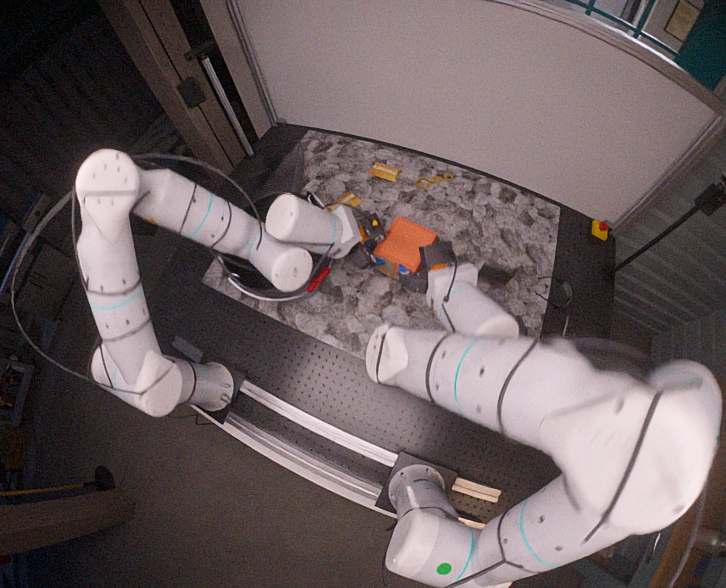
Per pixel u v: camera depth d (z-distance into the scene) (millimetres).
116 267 347
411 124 1057
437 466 724
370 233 685
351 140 1223
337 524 1409
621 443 123
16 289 1392
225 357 922
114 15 536
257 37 848
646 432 108
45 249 1626
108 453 1565
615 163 745
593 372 189
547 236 998
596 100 602
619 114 591
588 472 139
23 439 1517
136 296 397
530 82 676
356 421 826
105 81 2000
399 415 824
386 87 932
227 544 1357
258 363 903
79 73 1639
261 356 910
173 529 1378
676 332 1348
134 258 387
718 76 315
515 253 980
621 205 872
